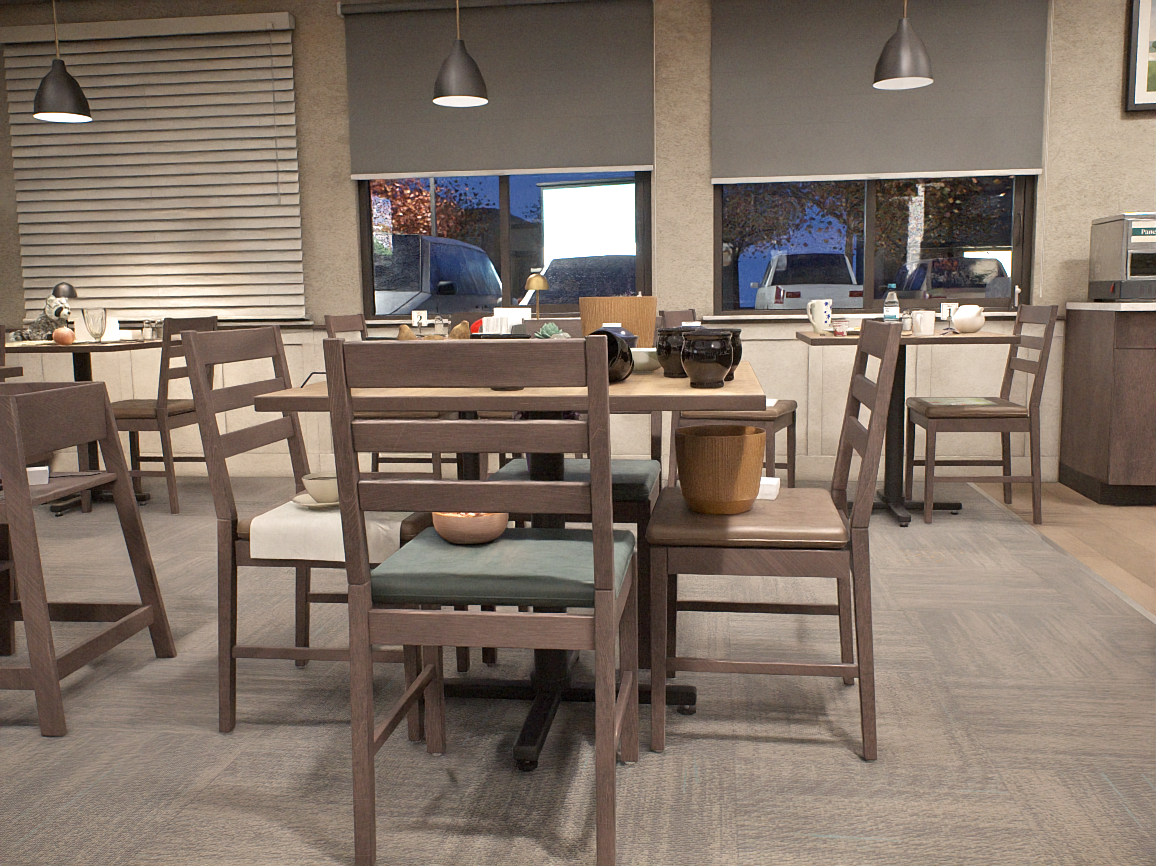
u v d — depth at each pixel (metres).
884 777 1.931
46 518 4.411
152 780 1.965
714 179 4.880
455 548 1.827
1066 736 2.097
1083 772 1.939
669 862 1.652
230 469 5.396
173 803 1.873
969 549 3.634
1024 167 4.708
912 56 3.920
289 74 5.048
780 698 2.317
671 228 4.962
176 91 5.130
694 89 4.865
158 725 2.222
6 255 5.414
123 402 4.674
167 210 5.226
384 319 5.252
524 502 1.538
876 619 2.869
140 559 2.588
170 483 4.413
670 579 2.402
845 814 1.796
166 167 5.194
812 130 4.804
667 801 1.852
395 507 1.567
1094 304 4.417
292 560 2.098
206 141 5.154
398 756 2.052
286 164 5.112
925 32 4.691
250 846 1.721
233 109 5.110
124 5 5.160
